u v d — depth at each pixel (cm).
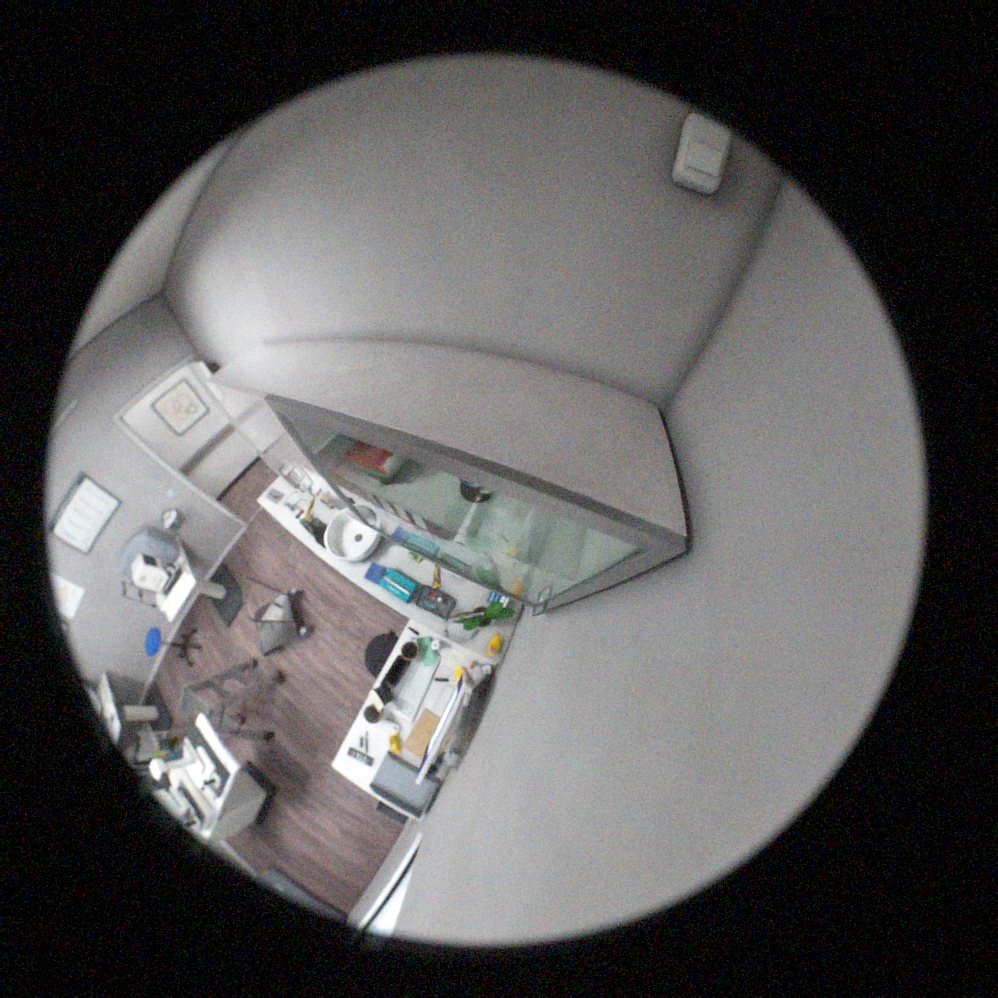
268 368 43.9
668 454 26.6
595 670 27.2
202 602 156.3
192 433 177.1
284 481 163.9
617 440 27.2
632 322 27.0
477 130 10.4
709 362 22.2
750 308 13.1
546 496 21.8
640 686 17.4
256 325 57.8
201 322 67.4
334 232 27.1
